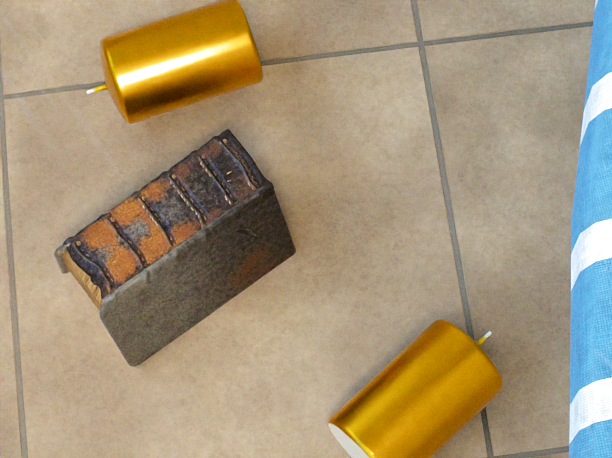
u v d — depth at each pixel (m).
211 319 1.142
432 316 1.140
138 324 1.093
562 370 1.125
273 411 1.118
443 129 1.190
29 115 1.200
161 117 1.198
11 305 1.149
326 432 1.112
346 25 1.222
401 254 1.157
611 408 0.222
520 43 1.214
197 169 1.085
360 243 1.160
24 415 1.121
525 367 1.126
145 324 1.098
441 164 1.181
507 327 1.136
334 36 1.218
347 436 1.050
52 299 1.150
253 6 1.229
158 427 1.116
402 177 1.178
